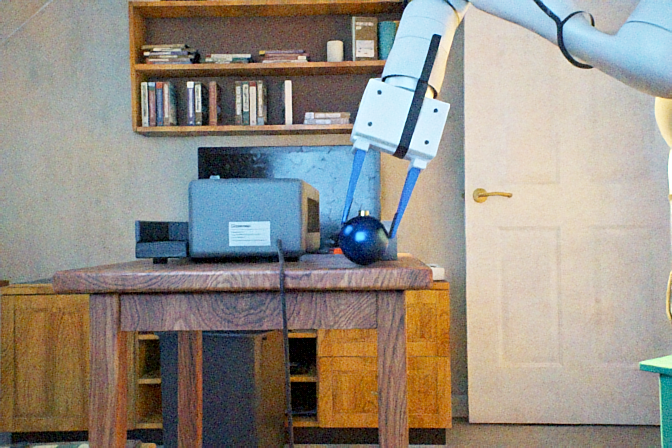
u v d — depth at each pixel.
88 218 3.229
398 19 3.149
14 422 2.763
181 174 3.207
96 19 3.226
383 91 0.870
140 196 3.217
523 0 0.809
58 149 3.235
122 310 0.869
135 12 3.072
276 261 0.977
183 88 3.199
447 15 0.887
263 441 2.287
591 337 2.981
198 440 1.241
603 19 2.980
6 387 2.765
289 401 0.835
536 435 2.856
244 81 3.185
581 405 2.981
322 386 2.704
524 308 2.986
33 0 3.157
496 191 2.987
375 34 3.043
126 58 3.220
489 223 2.987
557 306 2.989
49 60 3.237
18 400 2.765
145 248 0.966
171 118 3.078
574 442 2.770
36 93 3.240
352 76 3.160
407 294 2.687
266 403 2.299
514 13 0.827
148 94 3.076
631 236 2.979
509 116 2.987
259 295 0.861
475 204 2.988
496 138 2.988
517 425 2.996
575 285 2.981
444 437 2.730
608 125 2.981
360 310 0.854
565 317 2.982
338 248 2.775
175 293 0.866
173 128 3.036
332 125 3.001
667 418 1.079
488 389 2.987
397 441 0.844
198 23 3.195
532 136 2.986
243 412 2.249
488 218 2.987
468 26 2.989
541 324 2.985
